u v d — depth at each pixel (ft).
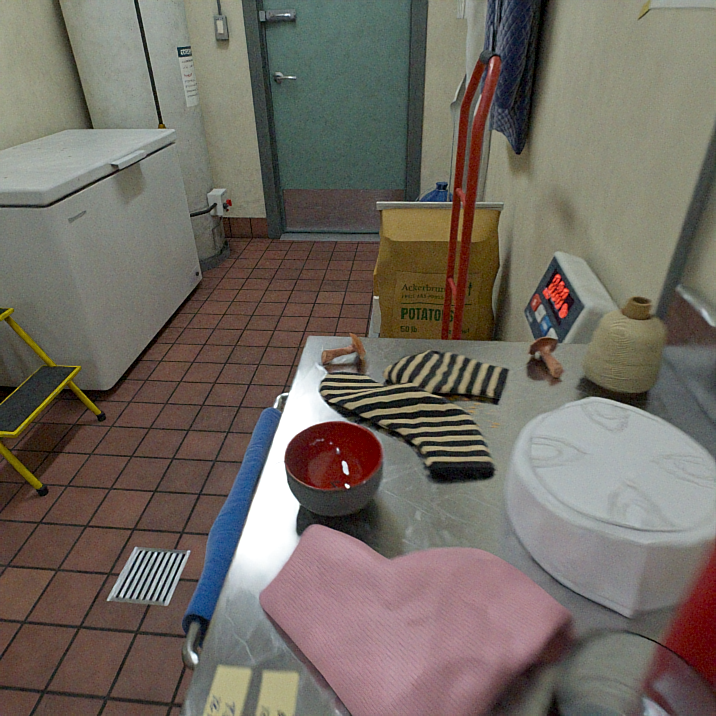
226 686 1.166
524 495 1.413
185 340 8.293
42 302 6.301
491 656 1.055
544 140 4.681
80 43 8.463
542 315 3.303
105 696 3.901
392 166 11.326
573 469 1.407
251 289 9.831
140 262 7.640
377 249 11.401
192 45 10.170
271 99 10.798
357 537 1.499
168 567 4.822
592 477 1.375
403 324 6.333
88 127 9.814
